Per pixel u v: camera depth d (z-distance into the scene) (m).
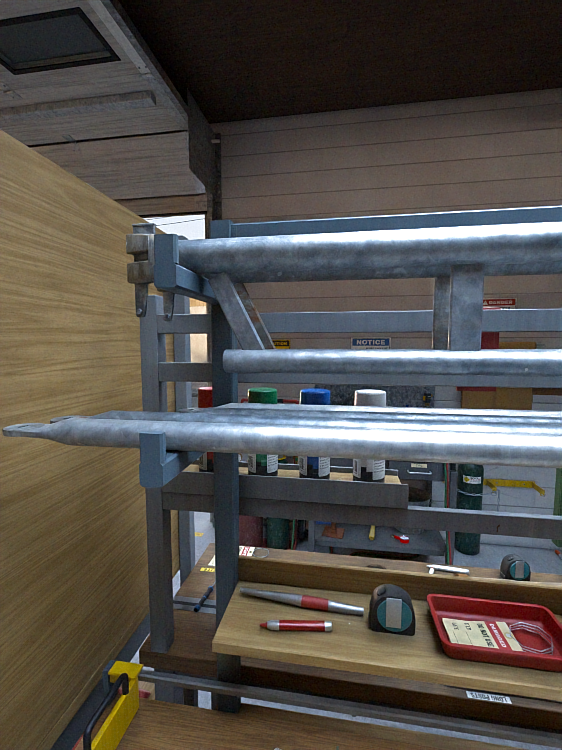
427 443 0.428
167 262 0.469
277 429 0.462
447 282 0.571
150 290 1.041
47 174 0.674
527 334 2.748
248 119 2.935
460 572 1.141
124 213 0.912
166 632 0.847
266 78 2.481
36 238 0.652
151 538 0.829
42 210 0.664
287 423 0.516
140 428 0.485
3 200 0.588
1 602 0.595
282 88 2.578
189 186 2.943
